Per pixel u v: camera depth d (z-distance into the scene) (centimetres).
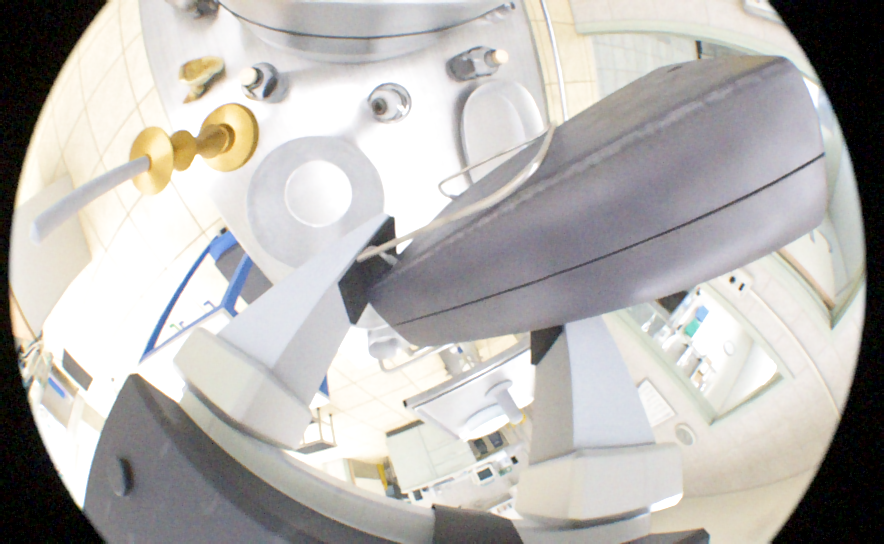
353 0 6.7
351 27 10.5
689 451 108.2
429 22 11.5
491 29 21.9
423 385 239.3
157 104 41.1
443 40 21.8
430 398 51.6
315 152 23.7
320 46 13.6
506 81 24.2
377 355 45.1
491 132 31.4
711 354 225.7
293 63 17.8
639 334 177.0
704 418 95.6
